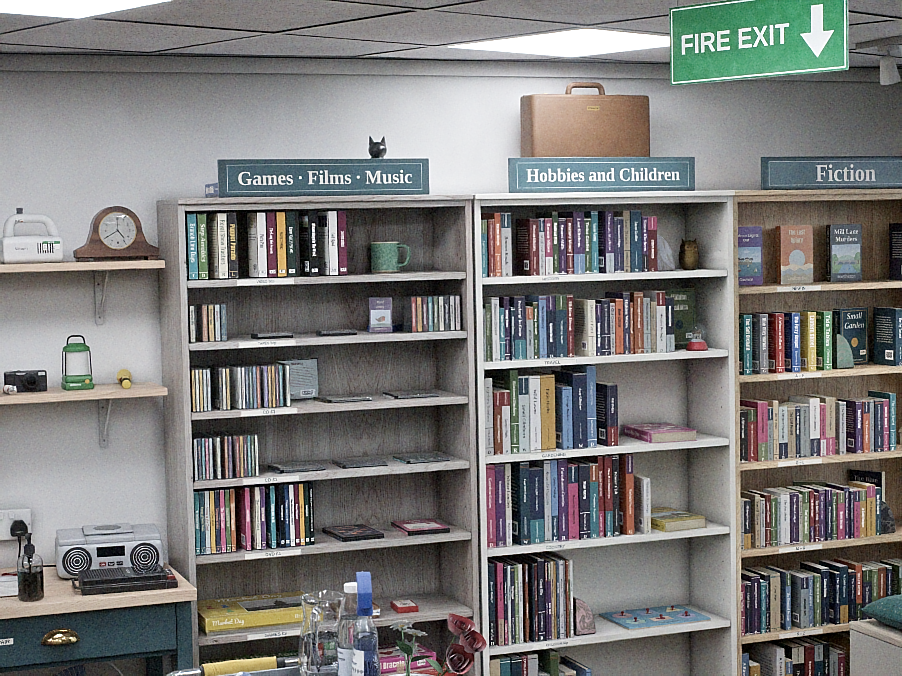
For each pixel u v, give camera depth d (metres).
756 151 5.842
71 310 5.026
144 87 5.069
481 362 5.168
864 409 5.735
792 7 3.047
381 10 4.185
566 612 5.346
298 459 5.268
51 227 4.845
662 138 5.707
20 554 5.010
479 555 5.218
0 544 4.988
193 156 5.134
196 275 4.860
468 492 5.199
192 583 4.879
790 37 3.054
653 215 5.670
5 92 4.923
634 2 4.083
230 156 5.175
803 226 5.774
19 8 3.952
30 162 4.960
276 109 5.219
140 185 5.080
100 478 5.084
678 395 5.742
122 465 5.106
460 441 5.244
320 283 4.975
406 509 5.407
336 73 5.270
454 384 5.271
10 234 4.797
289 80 5.229
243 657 5.200
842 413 5.710
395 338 5.068
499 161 5.497
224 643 5.214
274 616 4.994
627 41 4.978
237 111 5.175
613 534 5.396
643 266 5.385
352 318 5.307
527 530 5.283
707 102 5.762
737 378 5.520
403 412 5.386
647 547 5.730
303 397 5.173
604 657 5.694
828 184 5.629
